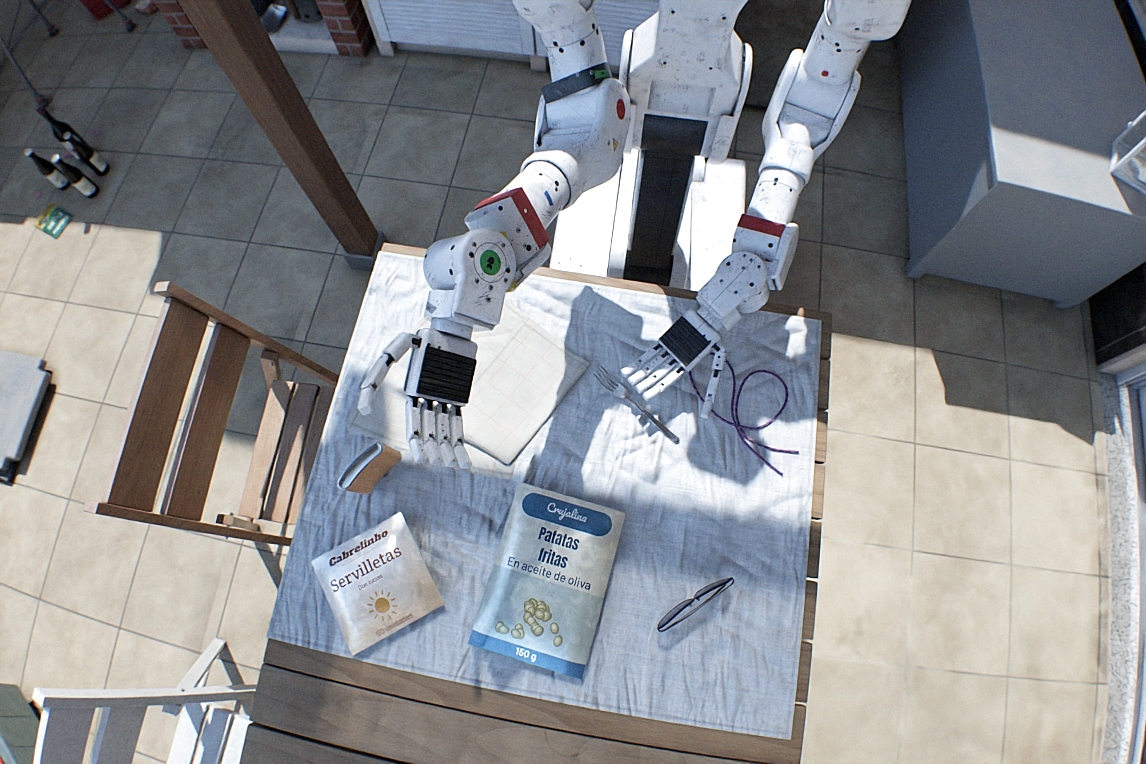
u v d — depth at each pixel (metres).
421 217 2.060
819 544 1.005
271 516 1.290
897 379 1.876
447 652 0.953
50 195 2.121
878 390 1.865
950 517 1.741
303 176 1.531
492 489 1.034
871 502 1.758
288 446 1.338
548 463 1.048
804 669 0.944
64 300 1.975
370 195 2.090
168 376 1.031
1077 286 1.807
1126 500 1.748
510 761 0.904
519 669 0.945
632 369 1.043
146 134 2.199
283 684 0.936
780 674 0.941
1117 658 1.598
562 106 0.890
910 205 2.000
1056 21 1.656
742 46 0.981
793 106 0.988
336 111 2.211
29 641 1.615
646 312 1.136
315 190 1.588
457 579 0.988
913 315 1.945
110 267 2.013
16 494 1.758
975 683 1.593
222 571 1.696
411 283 1.156
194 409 1.088
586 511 0.994
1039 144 1.493
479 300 0.698
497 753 0.907
